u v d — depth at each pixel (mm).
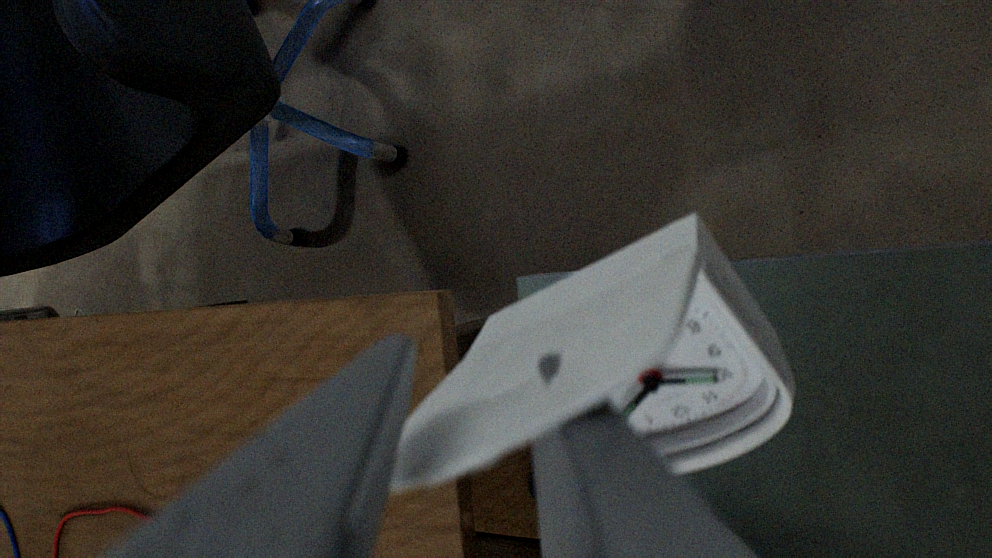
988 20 968
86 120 1161
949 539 302
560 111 1271
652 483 77
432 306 418
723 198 1148
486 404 117
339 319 453
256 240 1654
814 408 323
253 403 496
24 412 633
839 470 320
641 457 84
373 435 82
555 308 164
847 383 316
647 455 84
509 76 1314
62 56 1194
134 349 554
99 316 572
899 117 1024
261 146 1435
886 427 310
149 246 1837
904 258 302
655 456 84
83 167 1165
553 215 1292
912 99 1015
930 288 298
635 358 95
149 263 1842
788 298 325
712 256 155
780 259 326
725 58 1131
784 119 1096
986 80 974
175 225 1784
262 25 1595
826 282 317
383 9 1437
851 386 315
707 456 192
